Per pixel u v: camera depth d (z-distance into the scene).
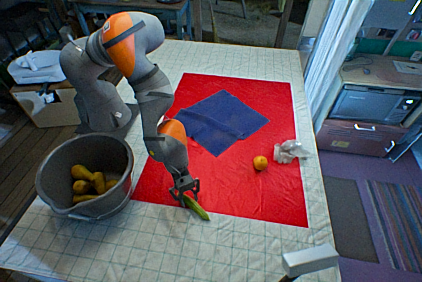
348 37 1.507
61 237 0.937
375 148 2.172
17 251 0.900
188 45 2.024
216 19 4.477
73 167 0.979
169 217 0.996
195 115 1.398
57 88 2.184
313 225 0.979
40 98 2.270
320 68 1.840
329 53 1.701
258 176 1.137
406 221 1.848
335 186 2.052
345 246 1.716
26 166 2.164
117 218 0.991
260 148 1.255
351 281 1.570
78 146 0.986
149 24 0.756
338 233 1.779
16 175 2.098
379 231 1.796
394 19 1.689
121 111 1.261
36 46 3.137
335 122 2.026
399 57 1.974
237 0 5.190
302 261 0.383
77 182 0.956
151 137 0.823
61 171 0.956
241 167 1.171
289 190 1.087
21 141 2.367
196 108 1.467
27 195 1.968
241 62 1.844
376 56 1.982
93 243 0.922
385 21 1.708
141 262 0.878
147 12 2.879
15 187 2.026
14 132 2.450
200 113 1.436
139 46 0.741
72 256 0.890
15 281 1.549
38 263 0.873
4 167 2.155
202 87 1.617
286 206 1.034
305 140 1.298
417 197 1.990
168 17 2.882
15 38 2.953
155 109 0.810
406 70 1.821
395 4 1.623
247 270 0.864
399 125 2.030
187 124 1.370
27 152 2.274
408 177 2.126
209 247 0.916
